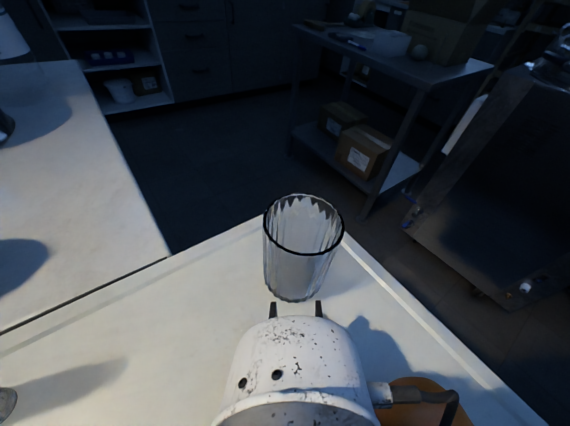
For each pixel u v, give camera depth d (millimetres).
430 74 958
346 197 1697
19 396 177
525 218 924
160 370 196
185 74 2044
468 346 1103
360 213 1605
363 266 282
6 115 389
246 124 2227
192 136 2006
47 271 240
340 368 114
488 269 1119
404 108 2673
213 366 202
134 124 2036
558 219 850
